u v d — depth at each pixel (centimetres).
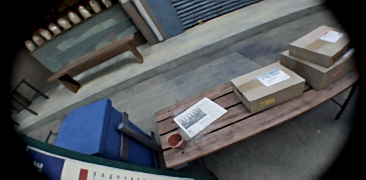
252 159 83.6
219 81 146.0
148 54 231.3
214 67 166.7
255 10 223.7
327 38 51.1
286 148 80.9
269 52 153.1
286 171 71.8
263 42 171.0
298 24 175.4
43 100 259.6
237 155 88.6
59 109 199.3
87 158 37.2
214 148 53.7
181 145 54.6
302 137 81.8
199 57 194.8
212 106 68.4
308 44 52.8
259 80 58.4
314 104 51.8
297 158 74.4
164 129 68.7
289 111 53.8
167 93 160.5
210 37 199.6
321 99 52.0
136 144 69.9
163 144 62.7
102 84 207.1
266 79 57.4
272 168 75.8
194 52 188.0
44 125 209.4
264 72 60.8
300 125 87.5
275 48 154.6
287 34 166.8
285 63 64.2
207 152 53.5
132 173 45.3
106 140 51.2
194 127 63.2
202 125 62.5
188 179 63.7
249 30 183.8
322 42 50.6
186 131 63.0
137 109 157.6
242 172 80.0
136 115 150.7
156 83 183.9
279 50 149.8
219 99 70.9
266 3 234.0
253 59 153.6
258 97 52.5
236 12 244.0
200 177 70.4
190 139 60.4
